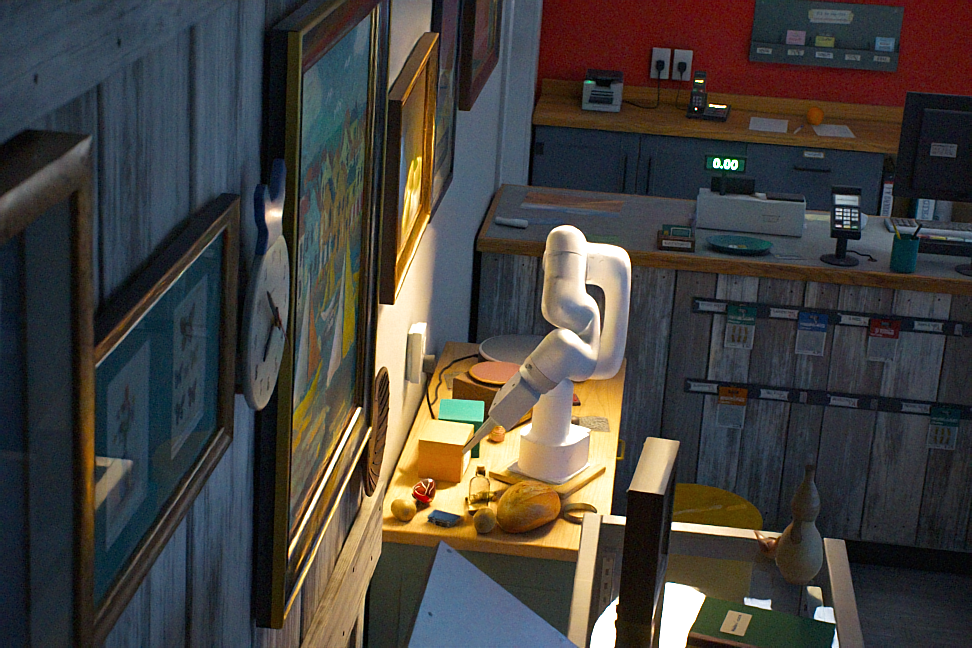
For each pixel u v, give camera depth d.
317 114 2.265
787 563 2.727
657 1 7.059
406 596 3.517
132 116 1.543
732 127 6.839
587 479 3.715
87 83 1.330
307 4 2.182
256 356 1.948
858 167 6.787
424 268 4.082
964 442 5.224
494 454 3.839
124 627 1.670
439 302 4.452
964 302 5.094
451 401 3.879
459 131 4.543
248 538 2.196
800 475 5.310
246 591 2.215
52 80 1.254
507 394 3.419
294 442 2.323
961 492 5.272
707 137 6.791
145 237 1.616
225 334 1.870
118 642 1.655
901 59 7.031
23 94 1.200
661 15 7.075
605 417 4.079
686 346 5.225
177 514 1.736
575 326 3.471
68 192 1.211
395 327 3.687
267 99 2.066
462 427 3.744
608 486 3.719
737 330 5.179
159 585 1.792
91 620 1.363
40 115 1.236
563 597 3.484
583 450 3.734
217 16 1.796
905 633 5.041
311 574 2.659
